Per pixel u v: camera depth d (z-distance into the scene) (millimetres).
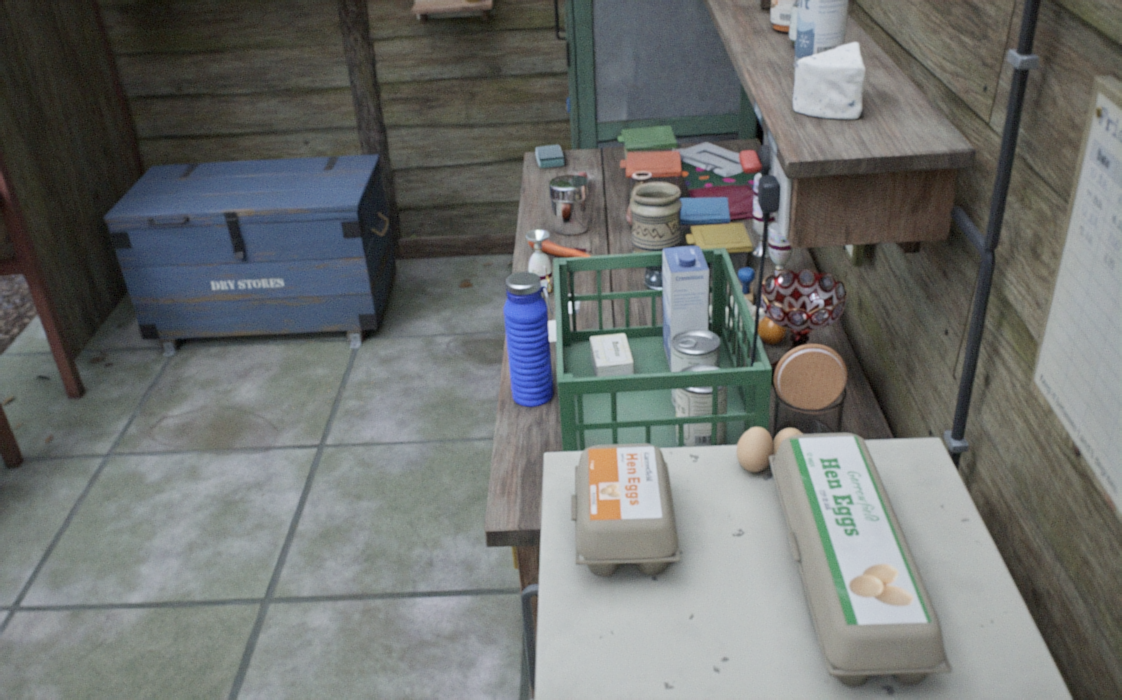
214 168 3706
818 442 1098
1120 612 936
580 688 927
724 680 925
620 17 2567
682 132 2709
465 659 2350
